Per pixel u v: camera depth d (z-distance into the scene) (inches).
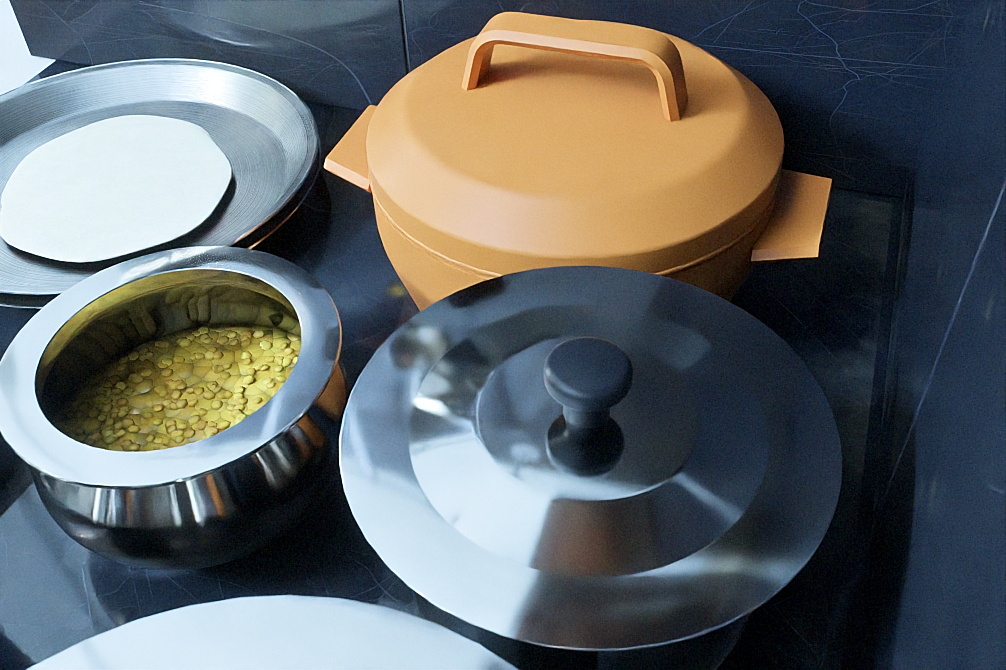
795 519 11.85
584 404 12.00
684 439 12.54
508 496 12.04
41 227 22.14
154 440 16.65
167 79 26.39
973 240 12.78
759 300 20.60
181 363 17.87
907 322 17.48
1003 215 11.27
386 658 10.08
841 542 16.30
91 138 24.78
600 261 16.23
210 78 26.20
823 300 20.53
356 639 10.25
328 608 10.52
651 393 13.10
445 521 11.98
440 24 23.87
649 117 17.77
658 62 17.10
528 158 17.06
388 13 24.17
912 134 21.77
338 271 21.72
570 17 22.62
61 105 25.91
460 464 12.46
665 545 11.58
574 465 12.27
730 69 19.28
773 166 17.69
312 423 15.46
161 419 16.99
